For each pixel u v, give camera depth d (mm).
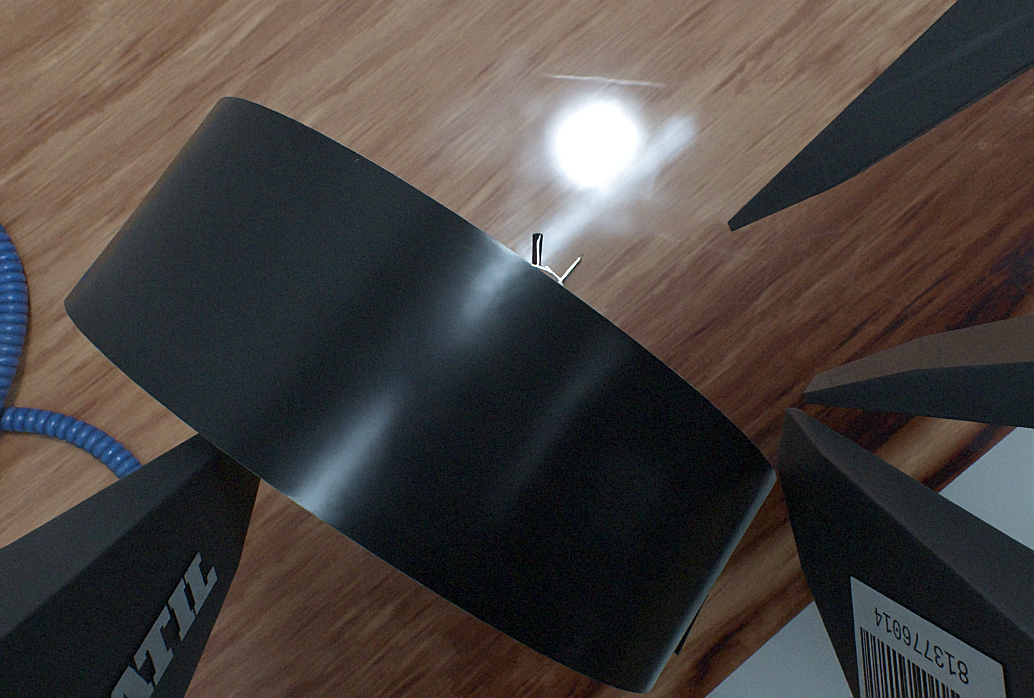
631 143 459
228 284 103
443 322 98
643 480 106
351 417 97
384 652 446
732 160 461
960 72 96
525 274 100
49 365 445
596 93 459
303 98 453
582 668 108
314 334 99
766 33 464
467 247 100
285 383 98
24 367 444
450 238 100
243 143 113
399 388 97
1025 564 87
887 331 461
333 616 446
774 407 457
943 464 460
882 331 461
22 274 437
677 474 109
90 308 113
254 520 446
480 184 455
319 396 97
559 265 456
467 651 448
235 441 97
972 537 92
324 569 446
